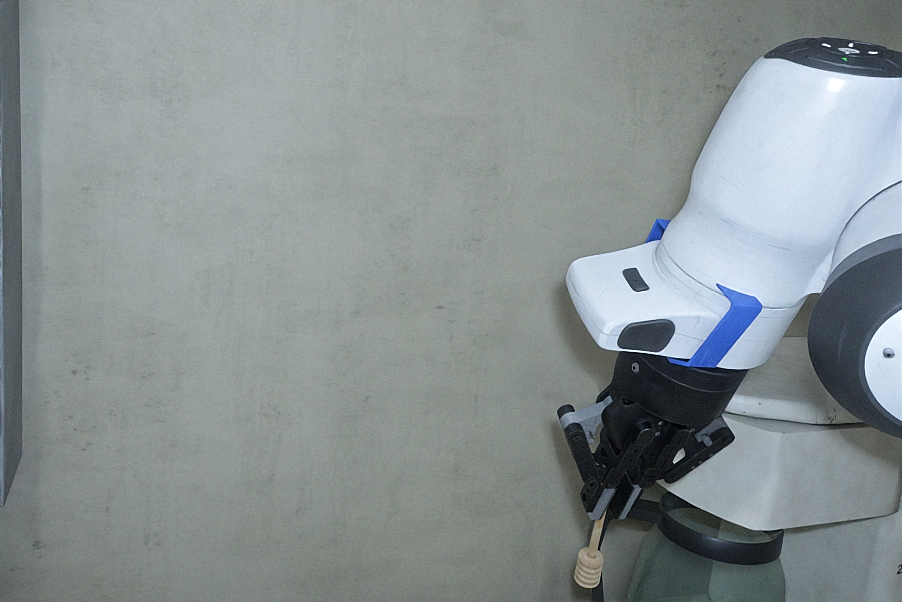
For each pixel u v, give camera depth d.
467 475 0.845
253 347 0.734
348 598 0.828
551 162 0.797
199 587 0.769
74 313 0.675
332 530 0.804
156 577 0.752
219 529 0.763
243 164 0.695
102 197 0.663
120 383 0.701
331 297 0.749
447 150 0.756
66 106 0.639
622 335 0.447
